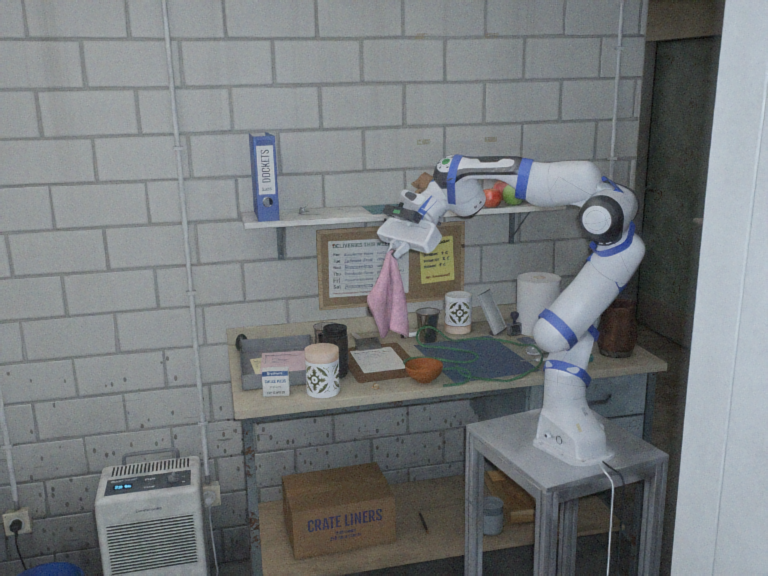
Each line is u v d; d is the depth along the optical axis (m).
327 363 2.240
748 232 0.821
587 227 1.791
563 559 2.443
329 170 2.675
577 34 2.757
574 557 2.445
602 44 2.790
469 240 2.866
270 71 2.545
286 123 2.601
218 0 2.454
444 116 2.721
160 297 2.654
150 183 2.549
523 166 1.886
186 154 2.552
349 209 2.643
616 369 2.451
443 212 2.085
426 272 2.839
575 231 2.957
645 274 5.571
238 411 2.191
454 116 2.730
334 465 2.979
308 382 2.273
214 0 2.451
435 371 2.319
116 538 2.461
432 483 3.051
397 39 2.616
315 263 2.750
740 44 0.810
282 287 2.745
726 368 0.873
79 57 2.405
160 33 2.439
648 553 2.064
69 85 2.418
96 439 2.733
